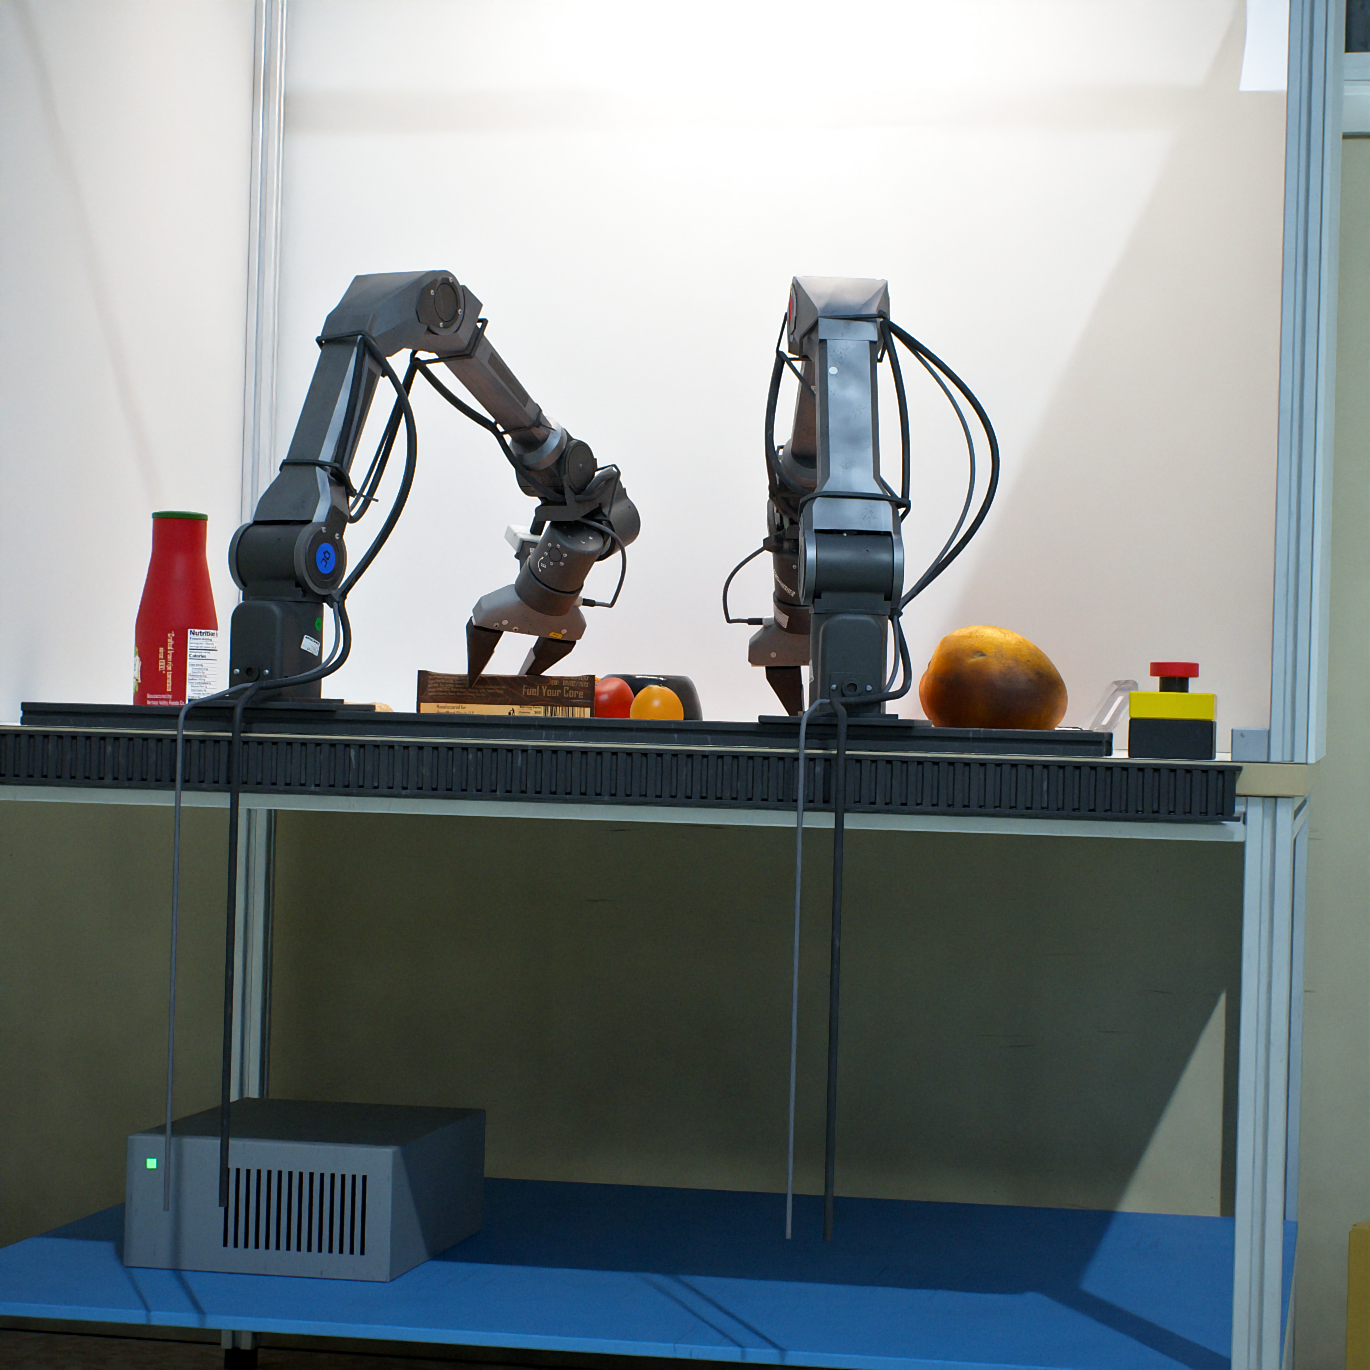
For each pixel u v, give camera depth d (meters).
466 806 2.876
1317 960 3.806
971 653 3.285
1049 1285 3.230
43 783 2.954
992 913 3.883
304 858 4.058
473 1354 4.006
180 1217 3.176
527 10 3.927
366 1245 3.143
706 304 3.884
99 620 3.518
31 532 3.332
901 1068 3.903
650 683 3.534
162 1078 4.092
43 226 3.341
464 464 3.934
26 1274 3.132
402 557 3.947
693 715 3.551
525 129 3.926
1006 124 3.824
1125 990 3.850
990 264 3.825
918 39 3.843
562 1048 3.988
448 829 4.020
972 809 2.756
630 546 3.897
